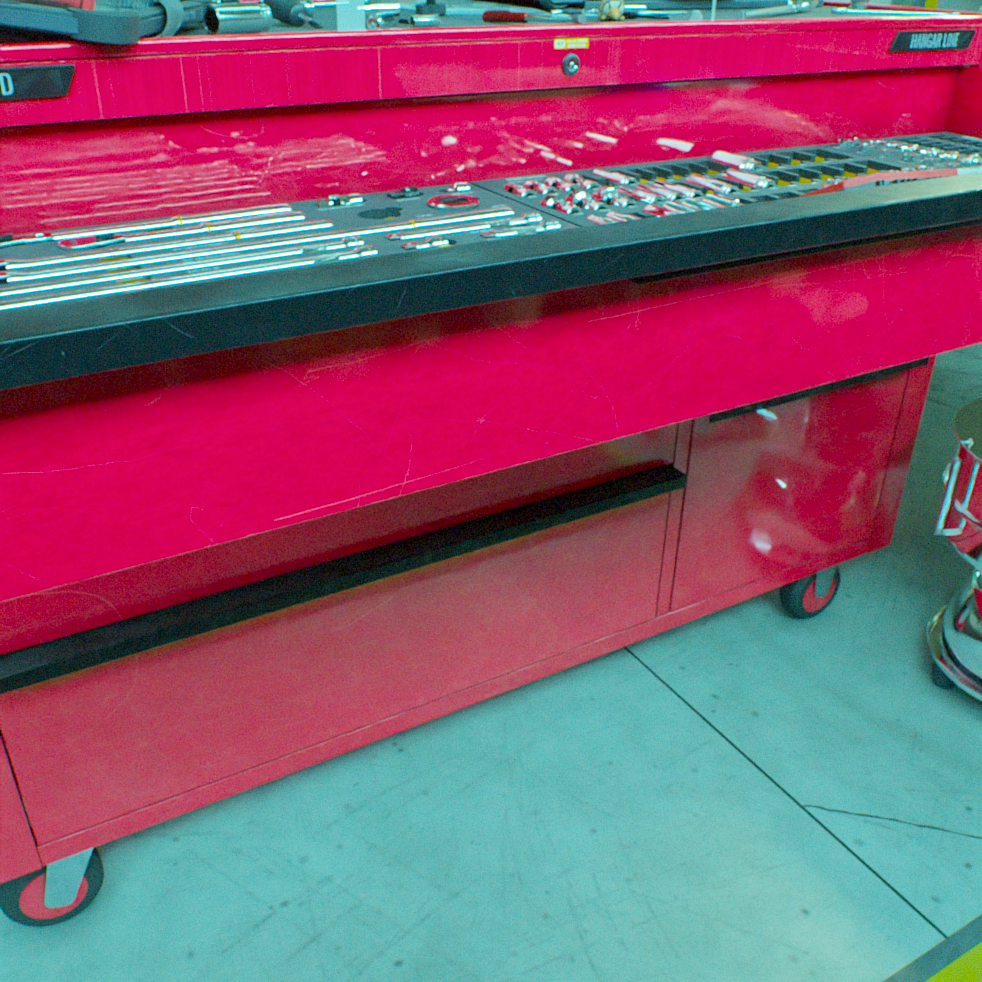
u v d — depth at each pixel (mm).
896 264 676
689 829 1403
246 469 489
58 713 1053
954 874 1337
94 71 810
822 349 674
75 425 436
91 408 436
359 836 1385
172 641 1051
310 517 521
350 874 1328
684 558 1482
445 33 947
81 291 705
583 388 579
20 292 711
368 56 920
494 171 1060
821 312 657
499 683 1394
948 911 1285
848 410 1532
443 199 968
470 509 1225
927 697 1655
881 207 597
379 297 451
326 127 947
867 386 1530
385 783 1473
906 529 2133
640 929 1259
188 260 785
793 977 1201
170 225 880
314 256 786
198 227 863
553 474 1271
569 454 1270
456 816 1419
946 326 736
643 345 588
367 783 1473
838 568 1996
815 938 1249
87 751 1092
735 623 1831
